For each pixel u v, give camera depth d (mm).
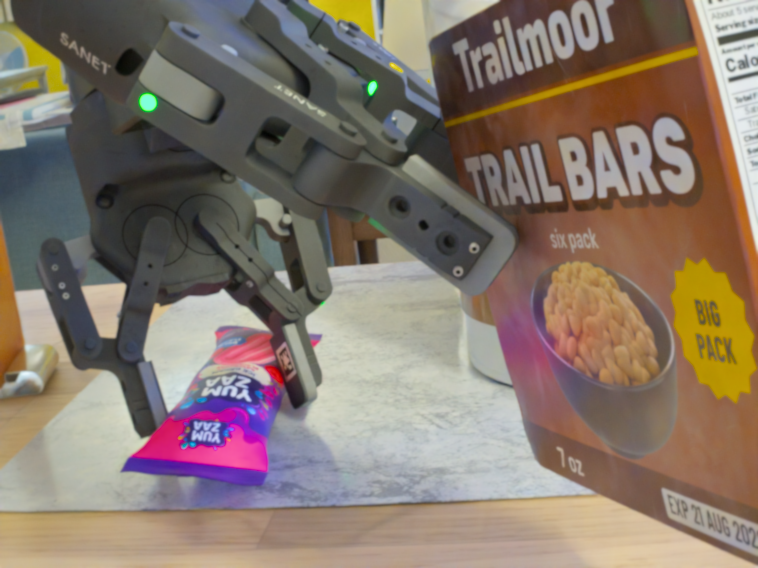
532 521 430
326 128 287
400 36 2619
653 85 221
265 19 324
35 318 796
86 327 508
